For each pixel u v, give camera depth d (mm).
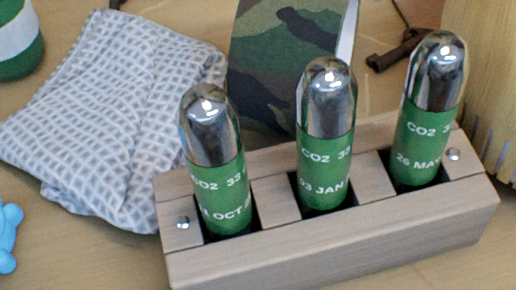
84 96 391
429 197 290
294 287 307
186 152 238
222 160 236
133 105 370
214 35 441
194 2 465
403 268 321
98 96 390
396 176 297
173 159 352
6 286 329
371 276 320
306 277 300
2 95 420
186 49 416
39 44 420
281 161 309
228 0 464
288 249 279
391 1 451
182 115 222
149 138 362
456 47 228
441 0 444
